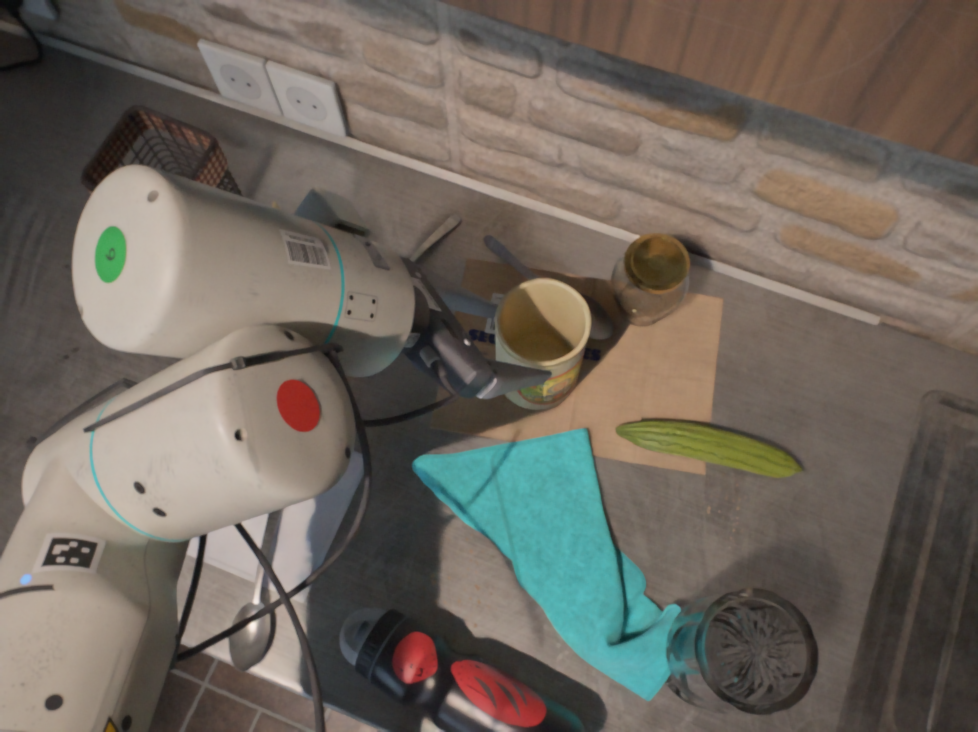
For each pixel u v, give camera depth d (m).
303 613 0.776
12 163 0.940
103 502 0.439
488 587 0.781
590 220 0.899
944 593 0.777
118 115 0.959
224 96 0.939
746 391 0.839
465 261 0.891
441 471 0.808
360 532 0.799
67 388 0.851
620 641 0.757
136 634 0.408
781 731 0.737
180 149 0.871
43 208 0.921
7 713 0.361
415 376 0.850
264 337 0.411
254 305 0.421
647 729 0.739
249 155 0.939
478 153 0.874
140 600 0.417
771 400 0.836
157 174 0.389
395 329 0.519
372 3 0.724
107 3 0.889
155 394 0.397
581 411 0.831
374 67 0.802
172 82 0.969
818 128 0.659
